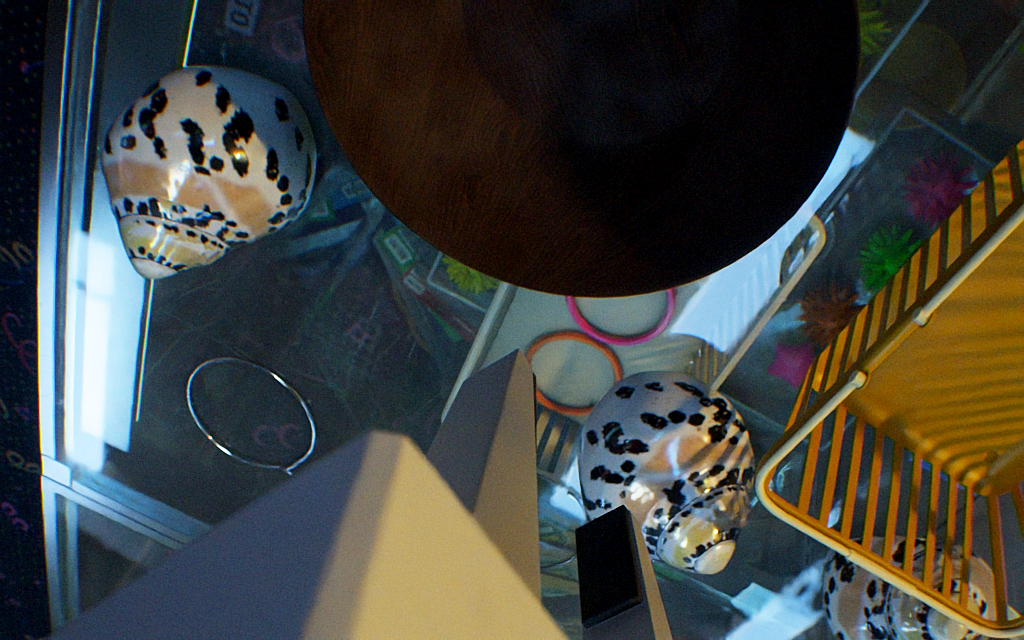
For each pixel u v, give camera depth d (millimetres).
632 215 331
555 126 333
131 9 346
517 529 114
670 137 322
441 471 125
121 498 614
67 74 371
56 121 389
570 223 338
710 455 390
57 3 342
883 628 415
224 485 637
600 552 177
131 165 333
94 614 61
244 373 1054
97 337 505
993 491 389
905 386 372
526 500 123
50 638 64
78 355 523
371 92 311
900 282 337
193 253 360
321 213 1518
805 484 351
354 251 1243
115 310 485
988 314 335
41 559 2720
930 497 376
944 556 365
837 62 251
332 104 303
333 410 1874
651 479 390
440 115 327
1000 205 302
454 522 55
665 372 406
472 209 337
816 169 273
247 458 2068
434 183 332
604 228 335
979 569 402
